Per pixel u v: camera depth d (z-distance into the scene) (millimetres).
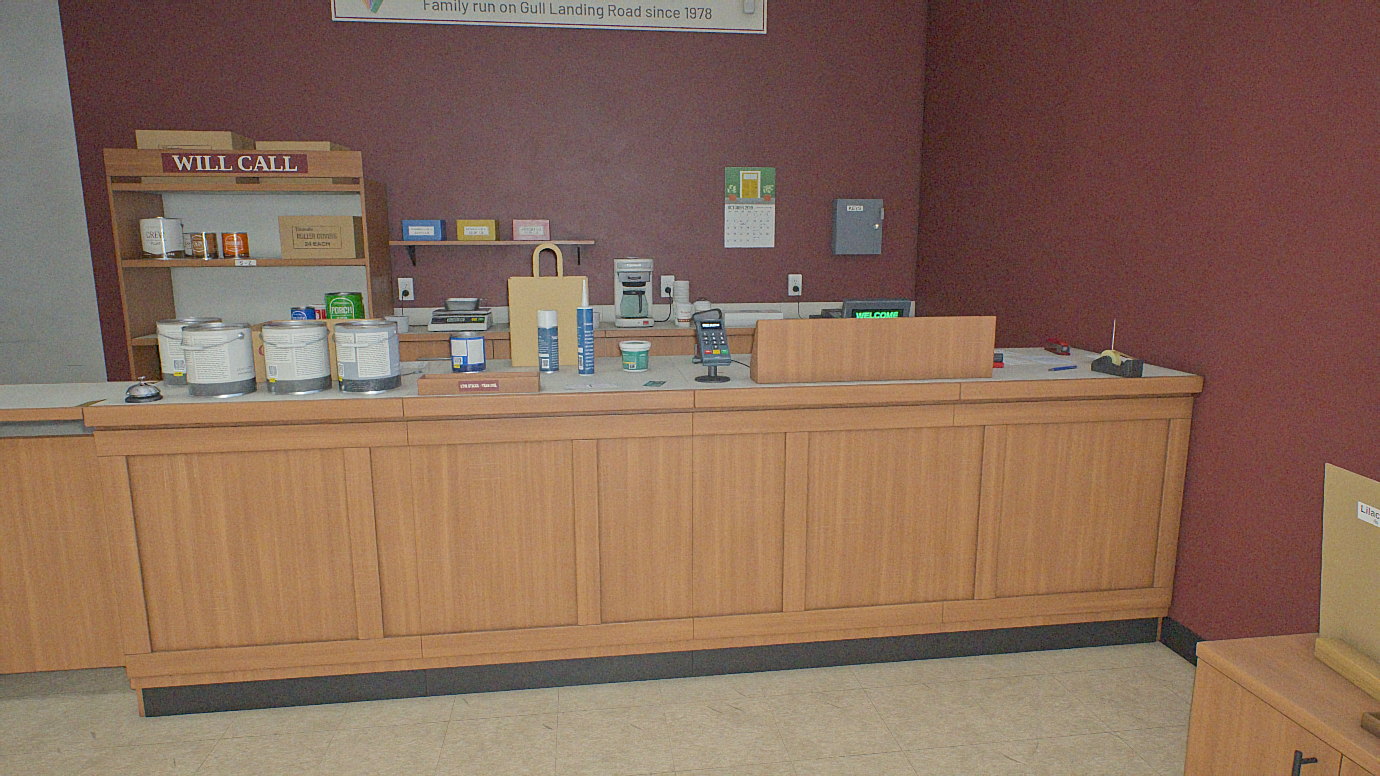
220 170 3625
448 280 4275
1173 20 2577
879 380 2426
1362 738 1430
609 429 2298
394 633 2331
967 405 2432
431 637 2335
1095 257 3001
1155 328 2696
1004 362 2771
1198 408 2516
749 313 4168
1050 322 3300
